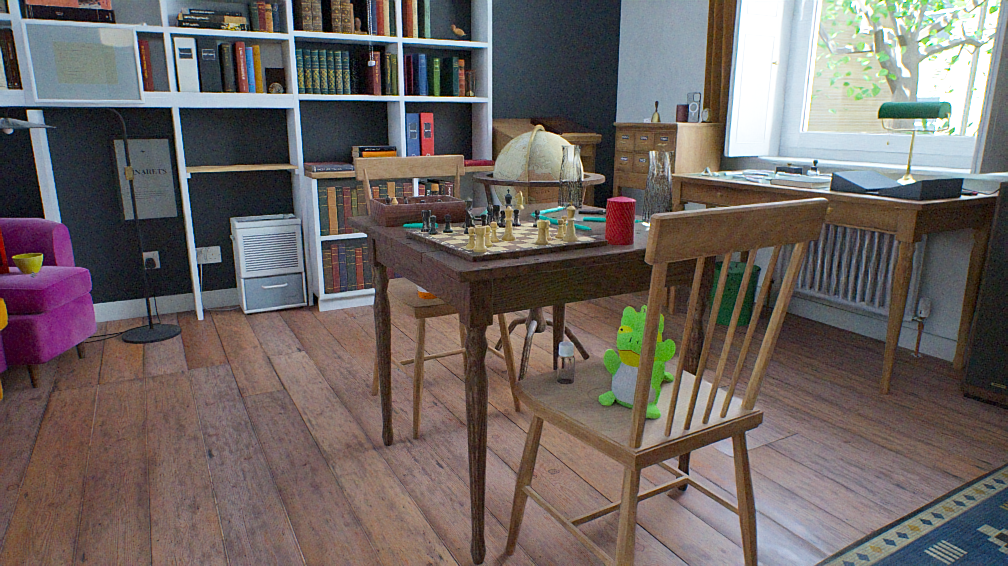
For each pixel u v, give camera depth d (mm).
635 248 1493
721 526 1686
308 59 3361
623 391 1327
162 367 2737
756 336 3153
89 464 1972
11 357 2454
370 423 2246
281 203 3660
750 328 1223
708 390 1427
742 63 3357
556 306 2298
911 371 2722
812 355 2903
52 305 2482
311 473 1930
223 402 2406
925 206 2253
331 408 2361
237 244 3347
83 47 2869
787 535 1650
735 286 3232
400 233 1674
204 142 3402
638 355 1284
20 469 1941
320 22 3352
